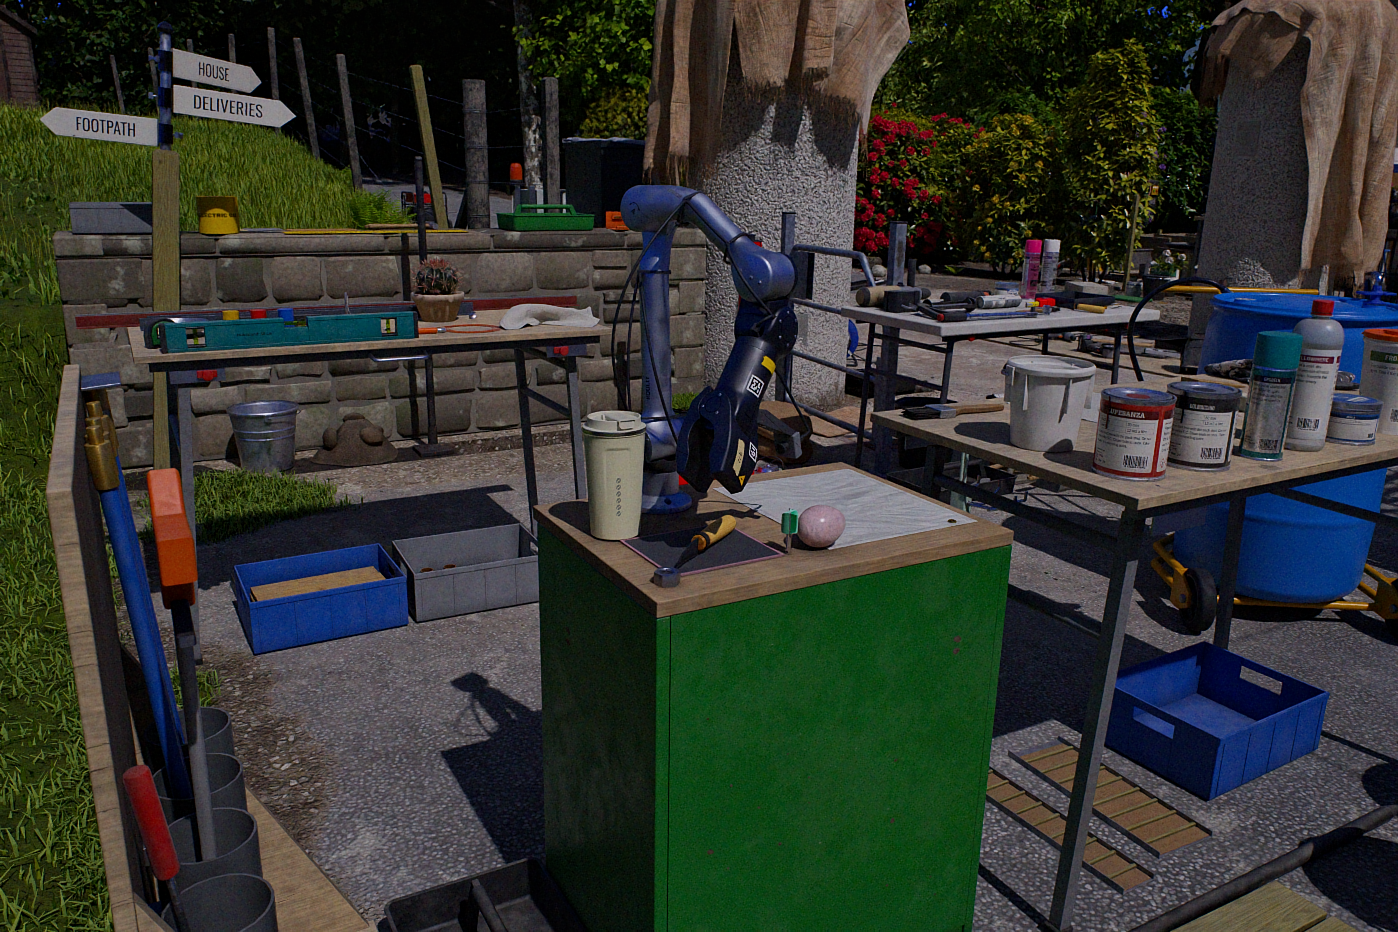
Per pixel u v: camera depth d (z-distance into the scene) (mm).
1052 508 4043
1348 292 8721
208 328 2456
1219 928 1709
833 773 1493
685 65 5215
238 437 4274
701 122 5306
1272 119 7434
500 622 2928
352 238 4539
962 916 1724
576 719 1569
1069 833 1707
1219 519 2994
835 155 5357
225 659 2677
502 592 3000
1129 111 12248
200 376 2467
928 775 1596
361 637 2818
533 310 2953
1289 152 7420
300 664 2658
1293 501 2859
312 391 4619
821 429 5176
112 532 1142
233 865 1143
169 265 3993
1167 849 1978
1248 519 2928
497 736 2338
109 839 889
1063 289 12300
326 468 4408
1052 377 1642
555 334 2867
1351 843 2015
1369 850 1995
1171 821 2065
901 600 1476
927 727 1568
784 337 1424
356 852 1932
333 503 3937
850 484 1772
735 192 5329
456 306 3008
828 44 4922
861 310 3955
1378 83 7275
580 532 1513
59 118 3889
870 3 5057
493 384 5021
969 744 1626
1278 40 7216
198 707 1055
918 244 14485
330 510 3856
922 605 1499
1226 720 2444
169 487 962
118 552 1149
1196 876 1910
